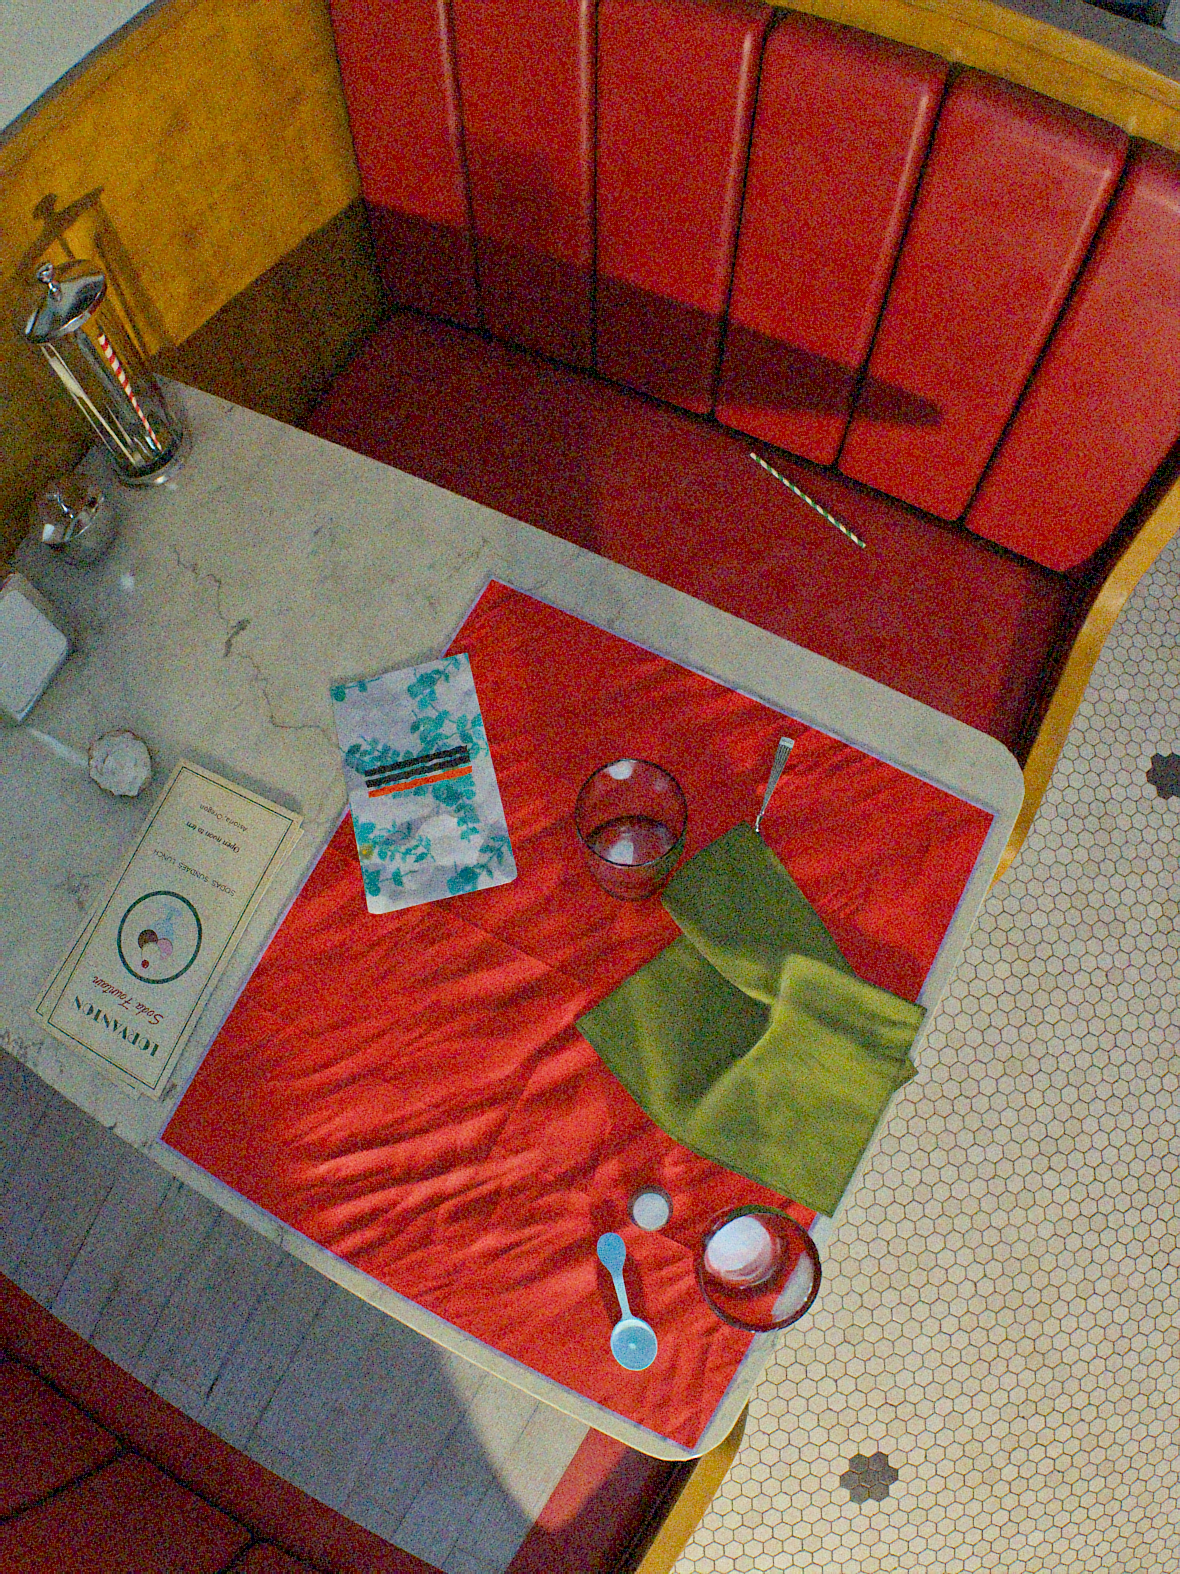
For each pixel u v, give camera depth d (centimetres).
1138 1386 137.3
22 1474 78.0
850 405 121.4
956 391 109.6
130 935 88.2
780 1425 139.0
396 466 136.4
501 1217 80.4
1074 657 118.5
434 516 100.6
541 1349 77.0
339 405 140.2
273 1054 84.9
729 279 113.5
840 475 143.2
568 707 93.7
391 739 93.2
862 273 102.1
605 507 133.2
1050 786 168.0
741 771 91.3
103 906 89.1
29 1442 84.6
